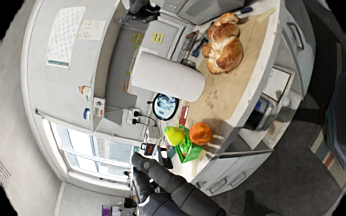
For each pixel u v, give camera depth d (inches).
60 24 11.39
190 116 15.84
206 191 19.33
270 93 15.17
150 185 3.51
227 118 9.29
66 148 38.21
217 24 9.95
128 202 57.32
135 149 40.80
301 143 14.51
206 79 13.89
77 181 46.97
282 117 19.81
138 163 4.06
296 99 15.97
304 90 12.21
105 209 45.38
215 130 10.43
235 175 18.76
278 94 13.49
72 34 15.45
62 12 9.19
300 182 10.44
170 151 17.22
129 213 54.65
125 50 23.35
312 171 8.20
